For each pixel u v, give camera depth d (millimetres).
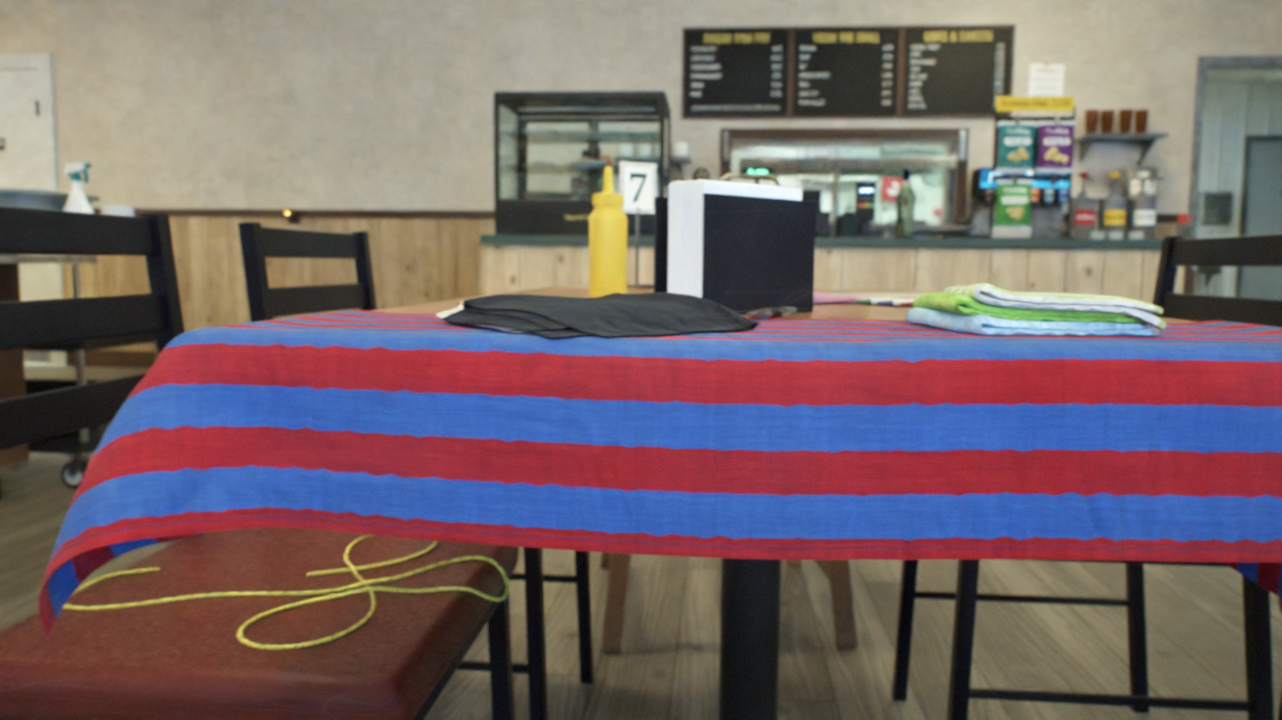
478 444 523
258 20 6146
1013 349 507
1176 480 497
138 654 729
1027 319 604
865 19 5850
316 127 6181
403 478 530
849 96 5879
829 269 3672
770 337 562
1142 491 498
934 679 1702
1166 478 497
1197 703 1205
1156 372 495
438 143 6128
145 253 1033
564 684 1668
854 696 1632
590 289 1211
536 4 5998
